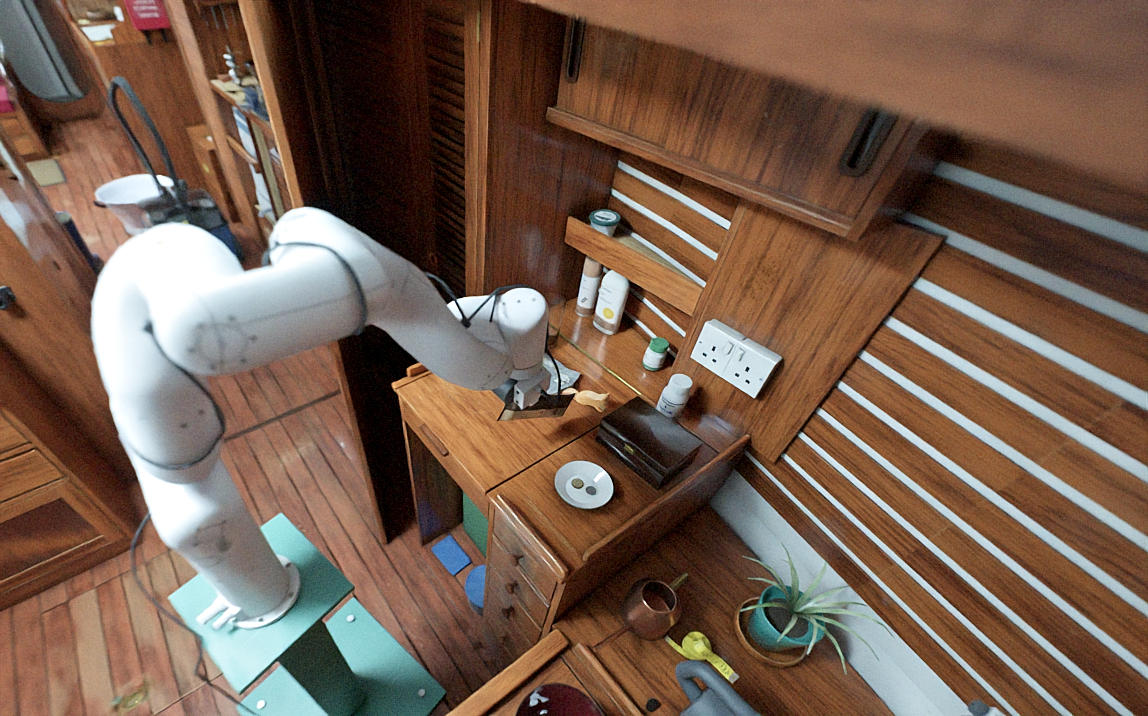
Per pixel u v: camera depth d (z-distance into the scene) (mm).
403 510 1766
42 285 1314
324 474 1874
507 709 853
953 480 694
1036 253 554
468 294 1193
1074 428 570
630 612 916
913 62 204
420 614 1511
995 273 591
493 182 962
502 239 1069
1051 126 174
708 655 891
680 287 969
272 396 2164
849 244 705
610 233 1129
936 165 611
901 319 698
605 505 894
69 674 1388
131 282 440
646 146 793
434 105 998
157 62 2998
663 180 1031
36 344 1389
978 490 675
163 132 3219
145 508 1765
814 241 741
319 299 415
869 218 591
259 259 2977
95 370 1524
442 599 1545
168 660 1416
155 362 451
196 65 2486
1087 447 562
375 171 1340
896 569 806
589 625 952
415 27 929
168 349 385
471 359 596
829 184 615
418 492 1438
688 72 697
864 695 872
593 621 958
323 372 2275
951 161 600
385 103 1143
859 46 220
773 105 629
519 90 873
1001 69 182
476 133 913
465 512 1604
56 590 1555
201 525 570
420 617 1505
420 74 978
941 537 729
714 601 987
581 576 851
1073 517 588
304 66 1358
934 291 657
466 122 923
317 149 1424
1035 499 616
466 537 1694
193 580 824
